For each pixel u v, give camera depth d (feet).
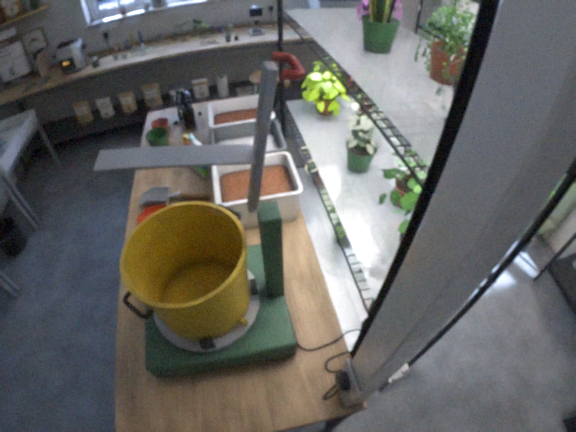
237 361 2.855
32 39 8.147
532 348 5.666
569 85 0.407
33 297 6.568
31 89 7.995
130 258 2.474
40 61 8.208
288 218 4.176
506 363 5.528
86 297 6.642
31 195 9.002
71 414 4.924
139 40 9.604
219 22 9.881
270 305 3.079
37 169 9.927
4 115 8.768
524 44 0.466
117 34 9.192
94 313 6.390
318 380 2.933
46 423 4.728
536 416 4.729
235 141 4.855
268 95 1.570
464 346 5.857
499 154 0.619
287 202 3.923
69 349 5.802
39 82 8.189
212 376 2.956
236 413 2.725
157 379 2.910
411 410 5.128
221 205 2.813
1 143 7.631
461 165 0.762
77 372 5.495
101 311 6.430
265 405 2.779
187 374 2.960
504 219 0.694
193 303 2.116
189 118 5.508
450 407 5.093
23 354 5.610
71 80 8.165
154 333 2.870
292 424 2.662
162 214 2.695
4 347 5.655
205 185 4.726
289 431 4.313
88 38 8.944
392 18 2.611
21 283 6.810
